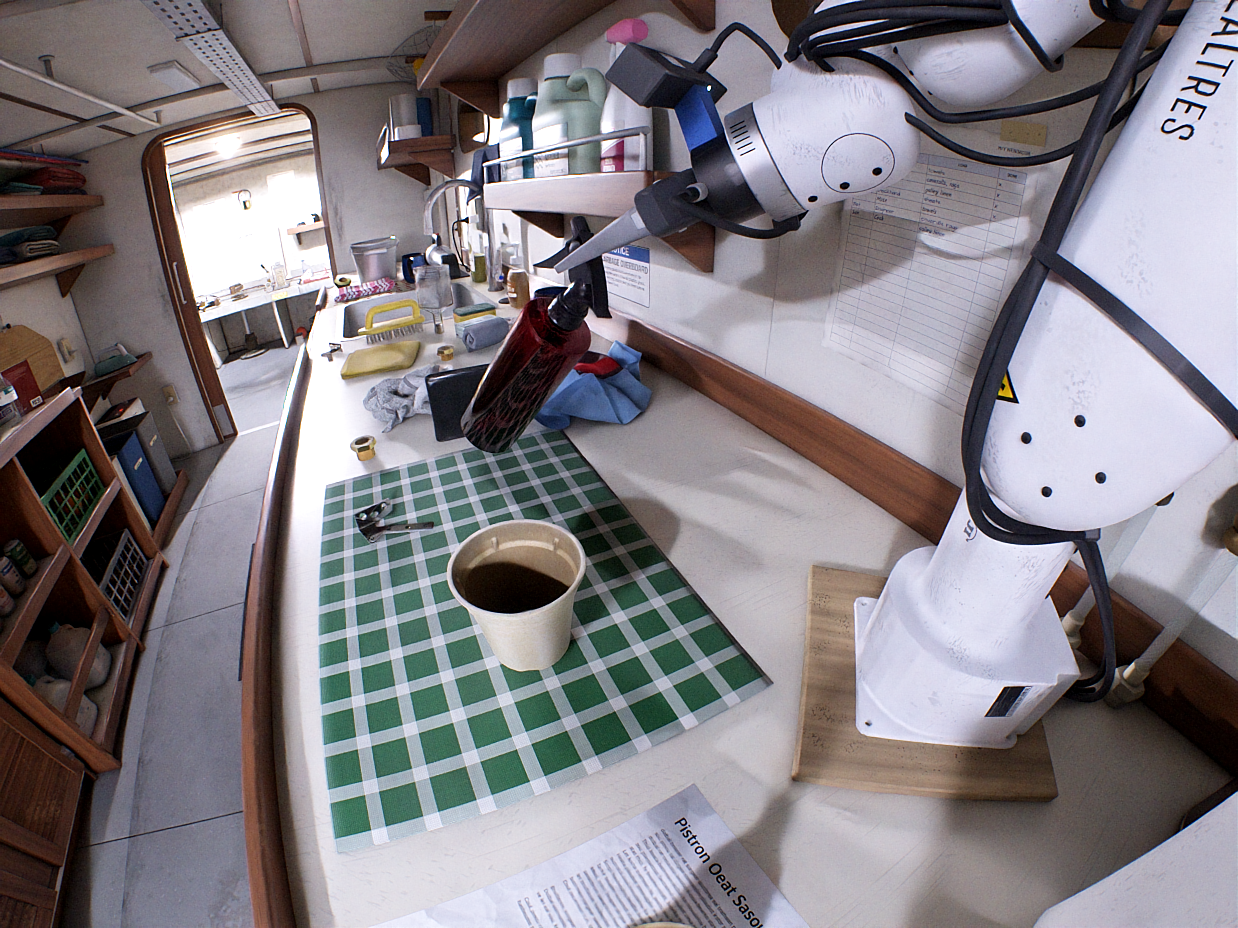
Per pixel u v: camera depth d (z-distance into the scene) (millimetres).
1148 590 250
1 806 445
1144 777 196
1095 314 88
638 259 818
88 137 1199
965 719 241
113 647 1113
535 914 196
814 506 508
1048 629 240
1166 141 58
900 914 177
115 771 818
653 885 212
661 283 782
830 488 536
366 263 1678
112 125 1208
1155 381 78
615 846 233
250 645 313
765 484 545
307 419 709
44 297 1368
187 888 636
